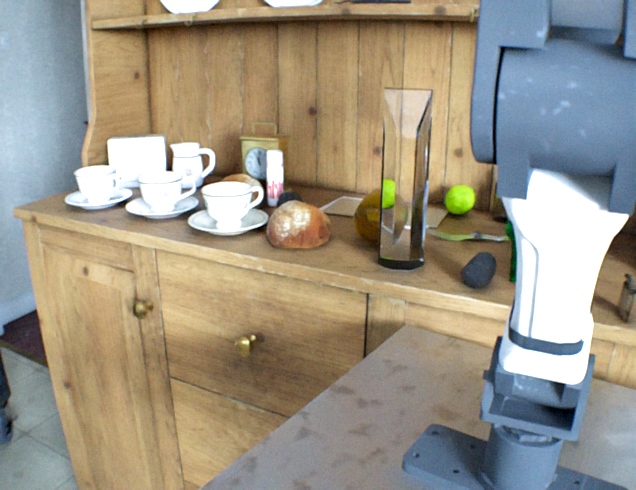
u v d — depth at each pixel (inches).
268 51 48.00
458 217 41.87
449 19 38.16
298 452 20.65
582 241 11.01
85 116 109.06
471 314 29.34
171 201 41.80
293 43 46.70
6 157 94.41
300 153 49.67
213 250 35.58
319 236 35.46
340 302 32.92
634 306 27.43
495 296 28.86
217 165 54.24
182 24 48.50
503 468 17.33
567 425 16.62
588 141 8.96
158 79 54.43
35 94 97.36
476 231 37.34
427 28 41.22
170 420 43.88
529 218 11.14
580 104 8.78
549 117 9.08
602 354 26.57
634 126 8.46
